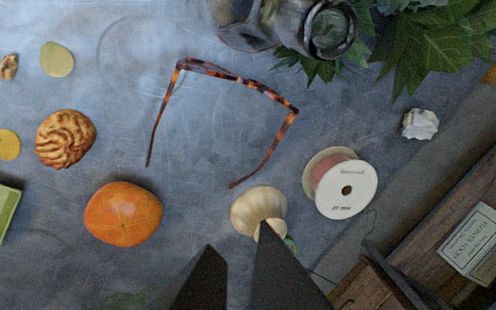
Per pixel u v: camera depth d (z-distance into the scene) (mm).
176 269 534
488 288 1709
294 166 516
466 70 526
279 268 75
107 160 443
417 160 1785
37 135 401
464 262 1635
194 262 100
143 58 407
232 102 455
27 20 365
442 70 354
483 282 1680
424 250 1735
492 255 1616
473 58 521
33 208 443
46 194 440
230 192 505
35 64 382
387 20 464
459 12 342
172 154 461
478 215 1675
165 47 409
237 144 479
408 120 507
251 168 499
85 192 452
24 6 360
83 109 412
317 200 493
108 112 421
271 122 479
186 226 509
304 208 550
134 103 424
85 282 503
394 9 382
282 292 67
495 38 518
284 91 467
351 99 496
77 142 400
